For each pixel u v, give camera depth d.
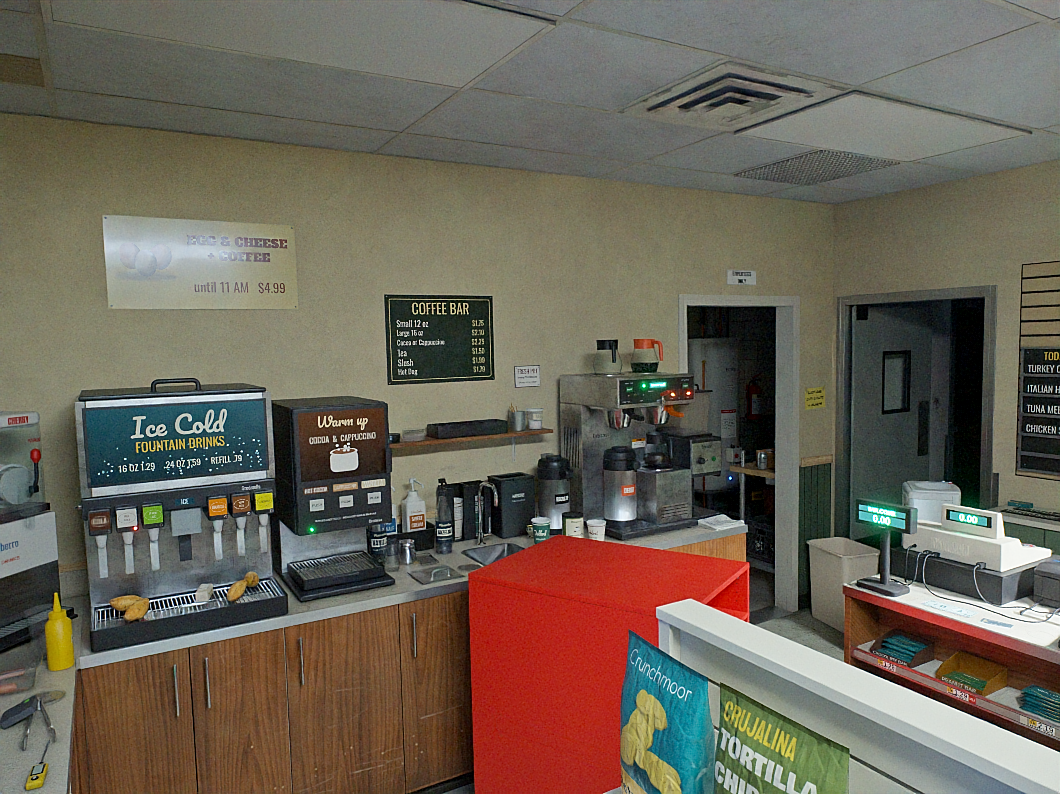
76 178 2.804
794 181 4.114
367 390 3.419
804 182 4.149
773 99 2.730
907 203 4.504
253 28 1.985
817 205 4.868
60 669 2.200
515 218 3.752
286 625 2.602
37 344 2.773
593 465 3.733
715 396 6.843
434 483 3.614
